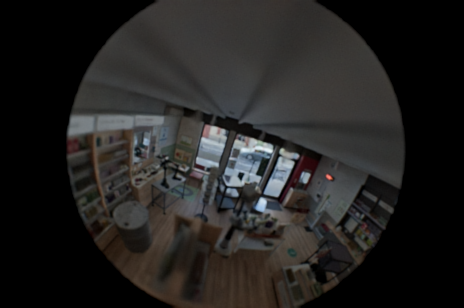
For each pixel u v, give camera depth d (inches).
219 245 76.63
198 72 22.38
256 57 12.07
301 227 132.65
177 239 40.91
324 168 154.34
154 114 94.60
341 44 2.52
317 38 4.31
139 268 37.77
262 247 82.97
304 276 43.51
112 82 30.28
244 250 85.64
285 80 9.25
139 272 35.10
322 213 121.88
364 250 45.45
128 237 42.46
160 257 54.15
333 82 4.77
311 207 152.26
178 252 37.96
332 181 128.53
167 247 64.90
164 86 21.32
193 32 8.95
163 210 99.84
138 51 9.48
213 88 33.79
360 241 55.59
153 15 5.34
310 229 129.24
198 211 119.23
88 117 27.10
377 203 56.74
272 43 8.57
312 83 6.08
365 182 80.01
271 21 5.78
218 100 53.83
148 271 39.42
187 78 25.99
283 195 186.53
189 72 23.28
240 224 63.58
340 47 2.62
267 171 180.41
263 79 17.98
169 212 101.03
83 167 29.36
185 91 28.82
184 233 45.90
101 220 40.89
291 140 49.23
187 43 11.37
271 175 182.26
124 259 36.79
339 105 14.33
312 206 151.09
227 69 18.01
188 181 160.09
